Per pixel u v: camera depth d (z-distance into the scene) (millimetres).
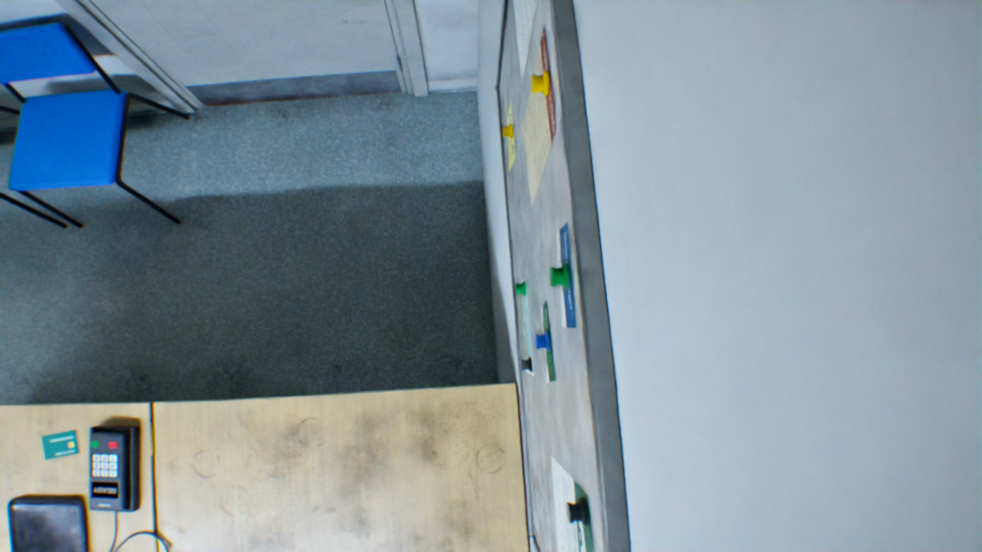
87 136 1784
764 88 156
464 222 2211
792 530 153
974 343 90
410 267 2178
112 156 1777
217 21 1698
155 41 1763
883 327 114
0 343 2106
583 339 394
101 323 2127
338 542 1076
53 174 1761
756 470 175
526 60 596
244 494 1089
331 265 2176
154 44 1780
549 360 563
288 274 2168
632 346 309
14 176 1759
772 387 163
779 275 156
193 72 1987
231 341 2123
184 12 1631
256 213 2207
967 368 92
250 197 2218
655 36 240
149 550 1062
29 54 1554
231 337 2125
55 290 2146
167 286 2155
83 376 2091
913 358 106
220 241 2187
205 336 2124
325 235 2196
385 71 2101
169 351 2113
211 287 2156
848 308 126
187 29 1720
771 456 165
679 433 244
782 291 155
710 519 212
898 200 107
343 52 1950
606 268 356
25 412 1103
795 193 145
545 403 633
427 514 1088
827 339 135
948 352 96
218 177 2231
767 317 165
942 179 95
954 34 88
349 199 2221
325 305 2150
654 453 281
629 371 318
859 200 120
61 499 1075
